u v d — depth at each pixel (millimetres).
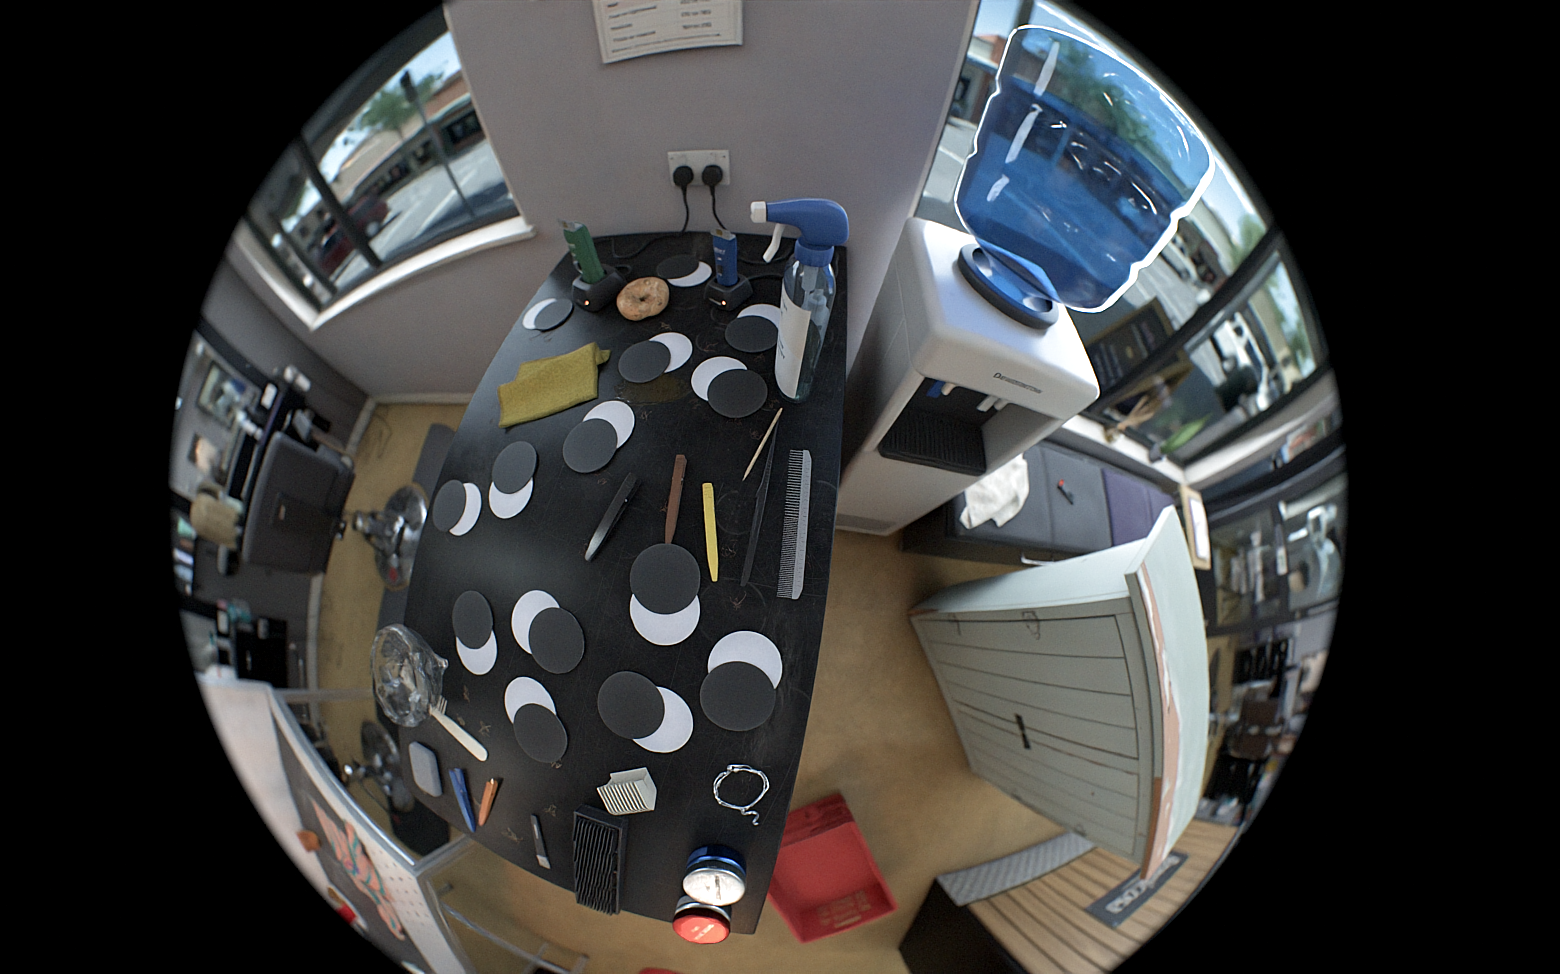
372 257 520
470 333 912
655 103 304
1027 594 605
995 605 674
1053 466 855
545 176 419
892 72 212
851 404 795
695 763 306
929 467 657
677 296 508
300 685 634
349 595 1061
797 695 333
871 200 461
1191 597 259
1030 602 556
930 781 949
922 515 952
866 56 195
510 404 434
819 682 1090
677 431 426
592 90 256
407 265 570
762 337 472
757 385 444
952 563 1223
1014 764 652
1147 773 205
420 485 1283
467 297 738
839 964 567
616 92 270
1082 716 404
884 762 987
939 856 812
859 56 197
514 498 393
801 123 338
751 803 290
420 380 1231
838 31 159
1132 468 959
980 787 919
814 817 841
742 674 335
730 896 208
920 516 963
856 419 720
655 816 280
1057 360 331
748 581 371
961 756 976
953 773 953
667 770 301
